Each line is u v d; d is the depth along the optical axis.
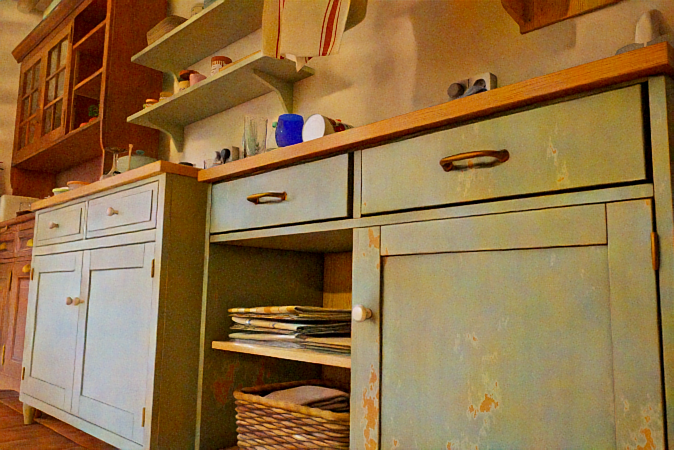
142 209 1.634
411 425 1.011
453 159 0.945
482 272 0.940
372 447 1.062
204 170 1.566
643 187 0.774
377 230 1.110
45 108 3.300
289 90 2.113
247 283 1.641
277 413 1.354
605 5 1.306
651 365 0.739
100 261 1.824
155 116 2.562
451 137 1.005
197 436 1.500
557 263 0.850
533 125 0.894
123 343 1.659
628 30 1.269
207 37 2.421
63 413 1.917
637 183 0.825
